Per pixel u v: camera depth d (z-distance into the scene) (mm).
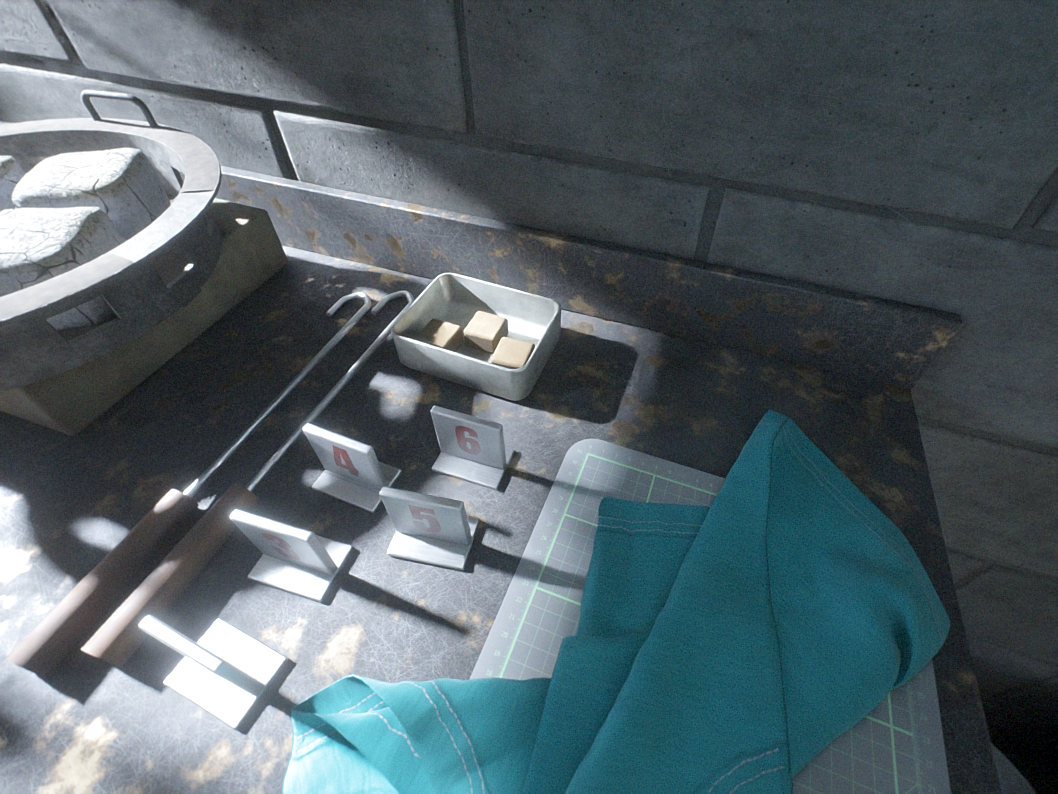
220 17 413
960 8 279
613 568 318
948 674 291
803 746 250
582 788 231
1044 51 281
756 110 343
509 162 425
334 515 345
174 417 396
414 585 315
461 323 477
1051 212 333
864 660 272
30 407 360
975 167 327
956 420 467
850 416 420
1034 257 355
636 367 451
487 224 461
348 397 416
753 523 338
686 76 342
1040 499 501
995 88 298
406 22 373
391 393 421
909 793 251
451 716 255
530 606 305
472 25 360
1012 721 844
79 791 243
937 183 340
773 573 320
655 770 240
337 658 286
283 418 399
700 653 276
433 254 502
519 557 329
